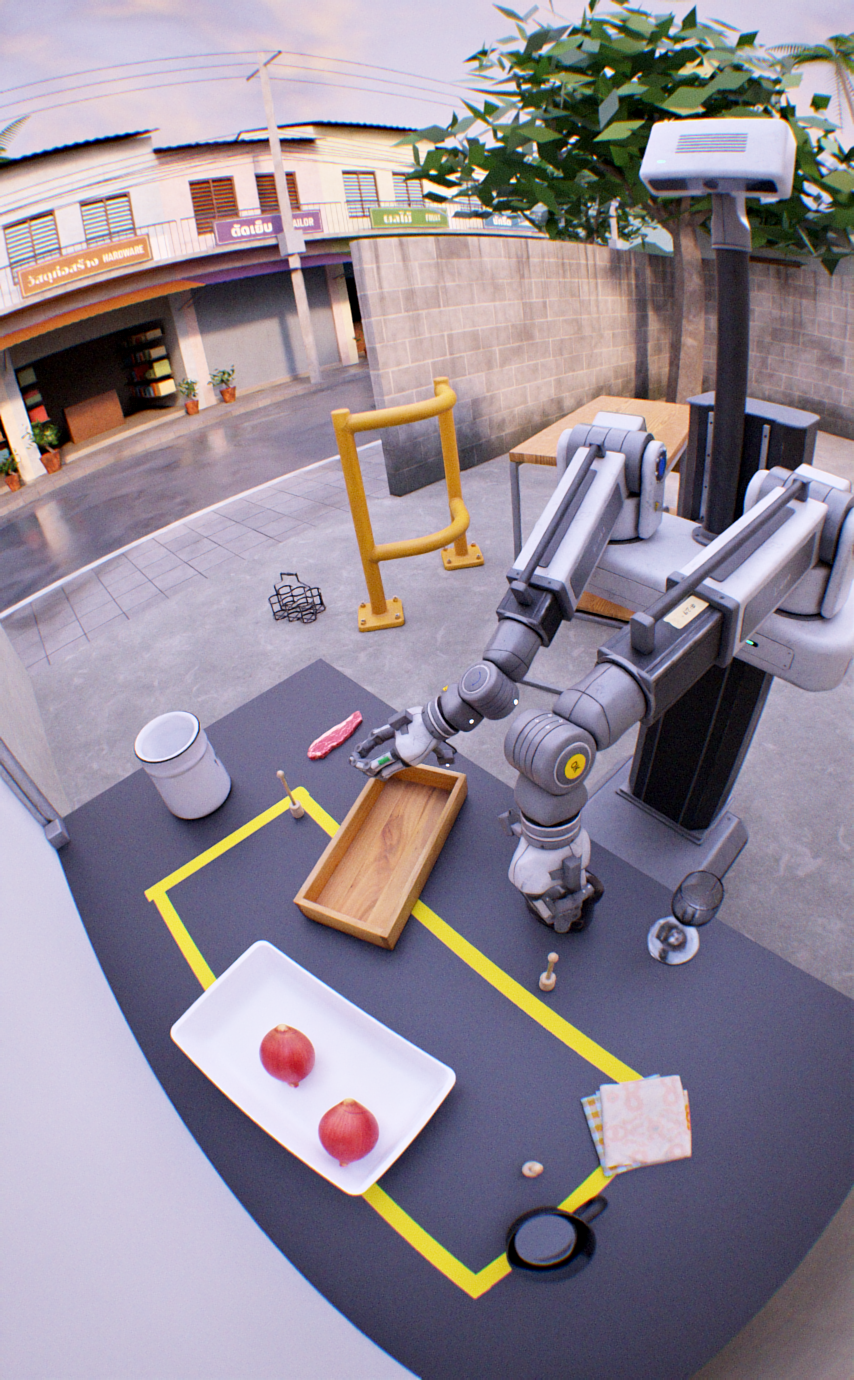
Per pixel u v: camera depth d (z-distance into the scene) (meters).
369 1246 0.371
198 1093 0.539
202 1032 0.590
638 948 0.652
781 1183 0.334
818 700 1.935
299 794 0.962
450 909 0.751
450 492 2.954
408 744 0.767
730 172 0.437
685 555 0.820
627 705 0.480
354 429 2.224
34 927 0.553
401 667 2.485
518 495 1.801
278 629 2.878
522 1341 0.243
